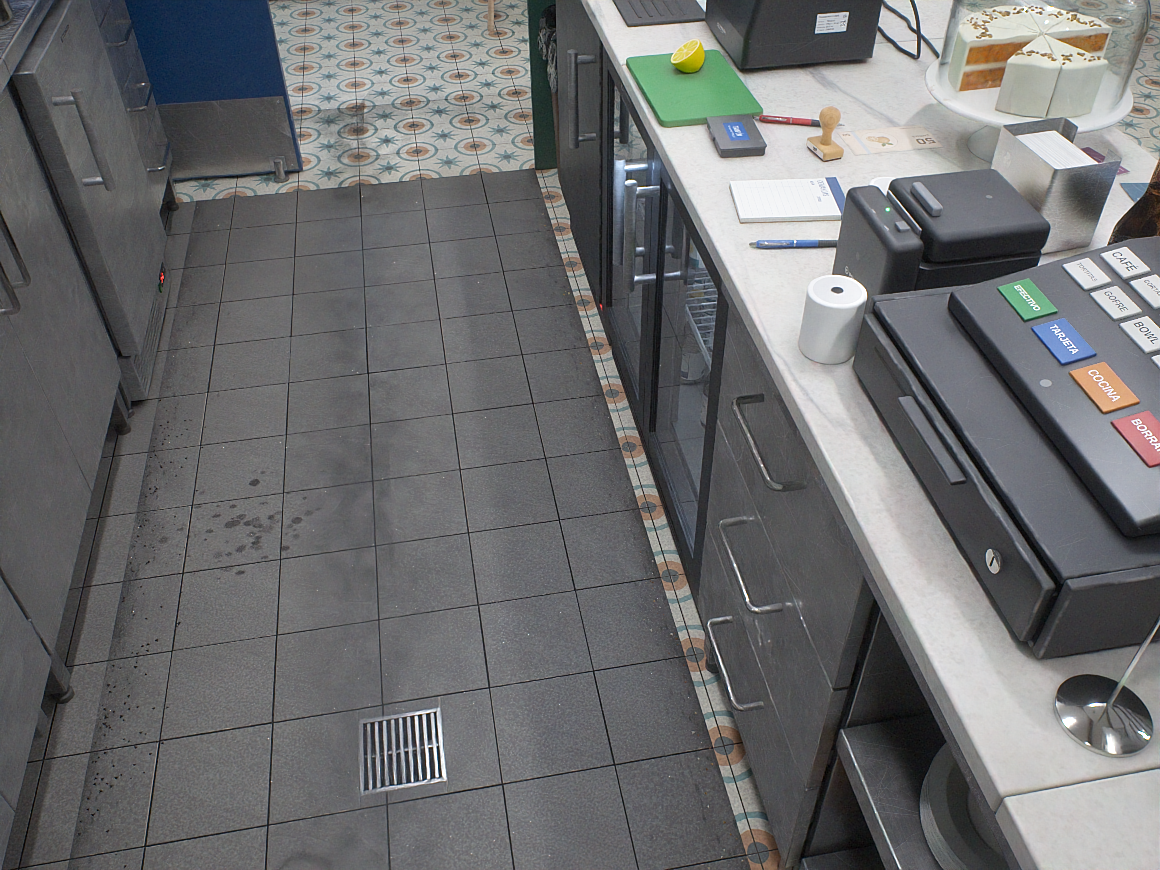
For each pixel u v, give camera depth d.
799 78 1.748
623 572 2.134
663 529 2.222
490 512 2.264
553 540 2.201
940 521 0.988
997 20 1.477
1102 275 1.026
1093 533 0.841
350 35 4.310
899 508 1.001
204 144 3.300
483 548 2.186
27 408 1.832
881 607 0.992
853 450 1.063
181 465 2.383
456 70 4.035
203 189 3.348
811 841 1.461
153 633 2.028
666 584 2.109
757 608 1.349
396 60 4.112
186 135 3.272
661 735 1.851
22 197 1.936
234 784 1.787
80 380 2.117
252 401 2.552
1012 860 0.800
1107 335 0.970
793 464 1.233
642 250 1.957
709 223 1.399
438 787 1.780
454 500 2.292
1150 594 0.823
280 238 3.120
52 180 2.134
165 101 3.192
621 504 2.279
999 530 0.872
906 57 1.810
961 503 0.932
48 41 2.091
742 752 1.824
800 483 1.195
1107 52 4.110
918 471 1.010
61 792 1.779
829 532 1.141
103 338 2.297
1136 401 0.903
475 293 2.893
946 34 1.886
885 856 1.150
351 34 4.318
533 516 2.254
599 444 2.425
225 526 2.240
